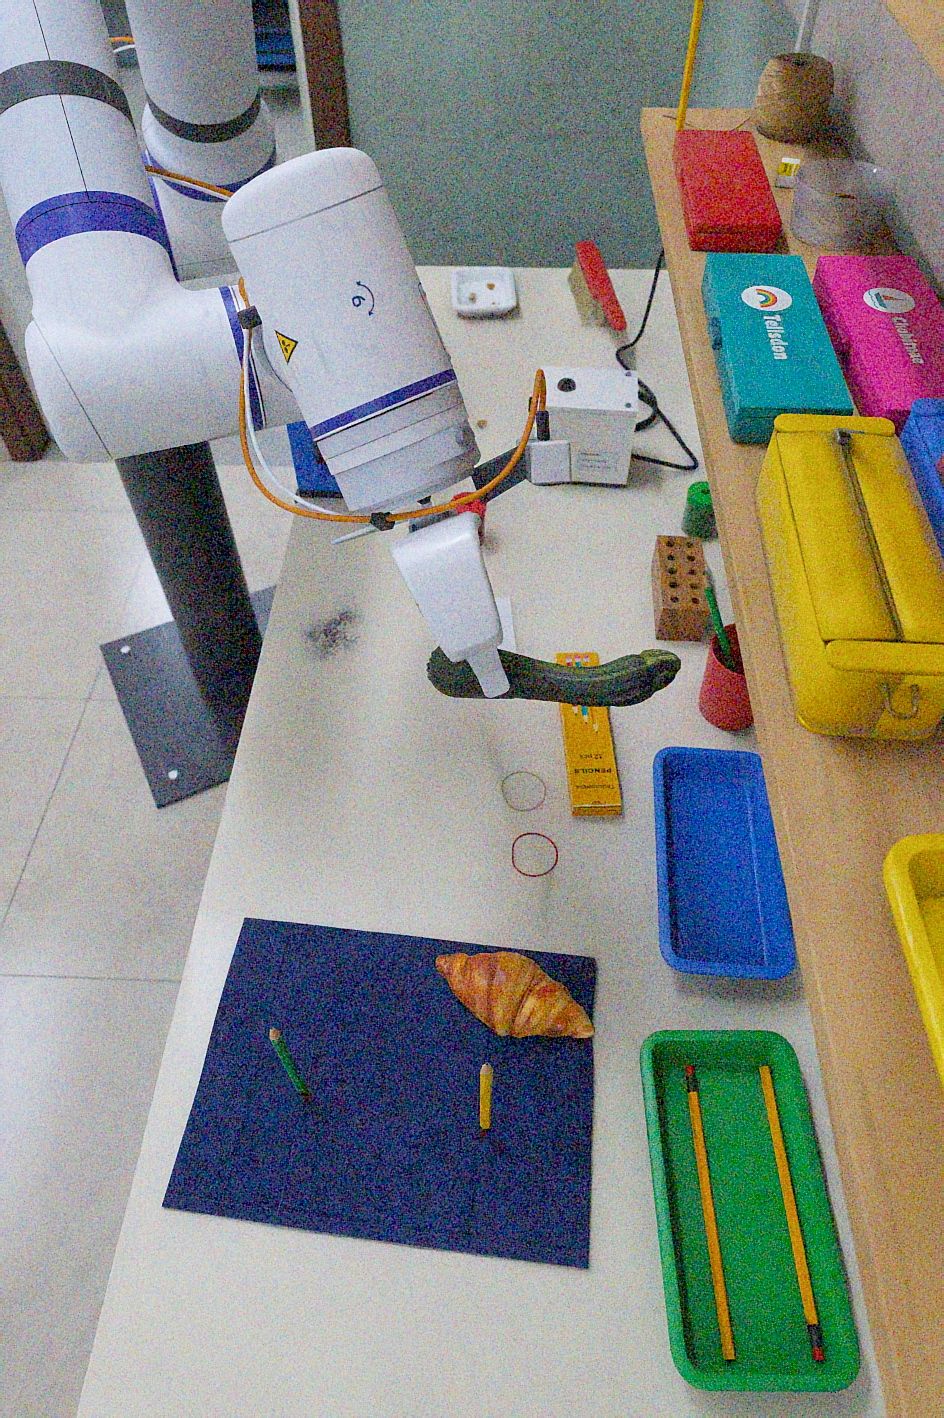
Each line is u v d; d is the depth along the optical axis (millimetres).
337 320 528
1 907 1644
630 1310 630
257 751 923
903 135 802
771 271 717
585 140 1794
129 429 632
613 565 1090
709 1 1614
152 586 2150
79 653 2021
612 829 866
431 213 1913
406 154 1826
